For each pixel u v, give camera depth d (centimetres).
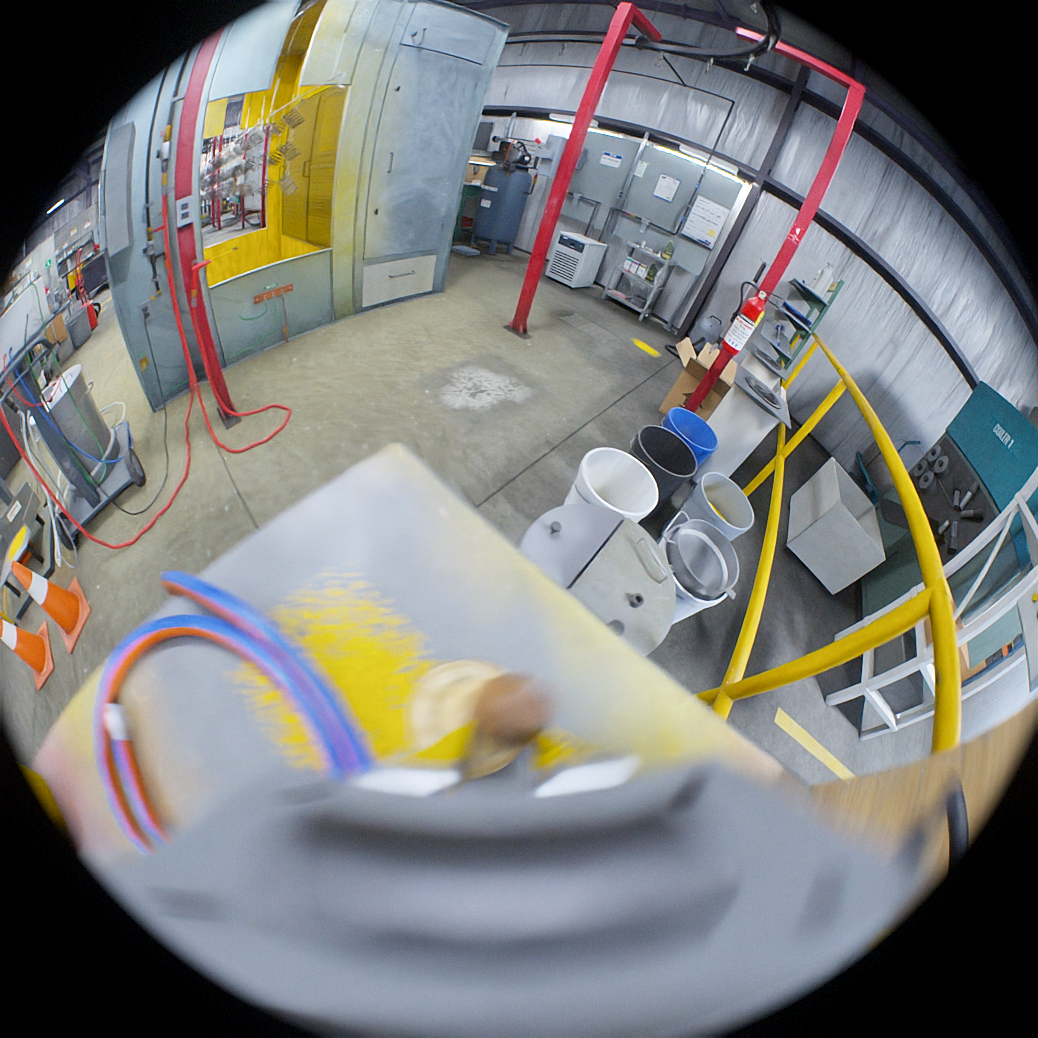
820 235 181.5
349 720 17.2
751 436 151.2
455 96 111.7
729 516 144.2
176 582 17.3
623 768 6.9
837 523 143.1
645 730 22.2
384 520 27.6
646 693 24.1
